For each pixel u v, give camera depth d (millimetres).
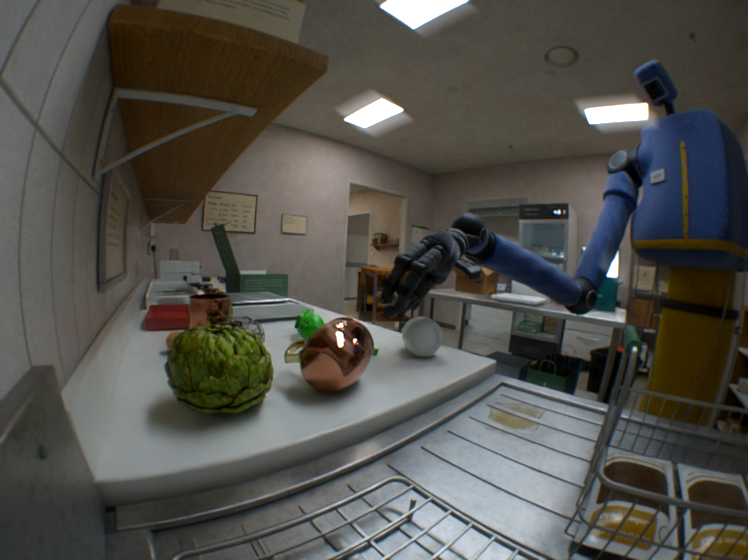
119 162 263
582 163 2816
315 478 227
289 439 258
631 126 1780
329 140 3385
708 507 52
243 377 269
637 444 228
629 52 950
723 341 432
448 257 499
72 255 202
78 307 219
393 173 4133
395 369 473
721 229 353
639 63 993
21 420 61
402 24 1335
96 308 297
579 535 129
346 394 372
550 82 1630
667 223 527
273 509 188
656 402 661
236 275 999
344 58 1750
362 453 272
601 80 1363
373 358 525
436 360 523
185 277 1368
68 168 160
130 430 212
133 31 148
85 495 101
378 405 345
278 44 237
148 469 169
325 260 3574
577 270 781
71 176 172
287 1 257
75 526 70
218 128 419
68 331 184
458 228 582
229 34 201
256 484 208
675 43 641
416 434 312
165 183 739
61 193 155
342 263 3741
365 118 2768
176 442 217
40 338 123
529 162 3404
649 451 204
